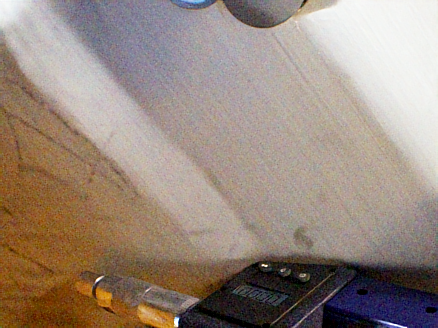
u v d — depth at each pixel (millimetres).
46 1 215
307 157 226
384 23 193
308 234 244
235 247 255
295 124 220
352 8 193
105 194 256
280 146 226
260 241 251
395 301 220
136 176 248
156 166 243
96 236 270
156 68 220
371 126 213
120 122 236
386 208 229
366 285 232
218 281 267
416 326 206
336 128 217
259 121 222
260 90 216
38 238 279
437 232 229
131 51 219
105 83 228
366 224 235
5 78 237
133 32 215
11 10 220
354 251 243
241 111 222
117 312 257
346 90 208
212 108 224
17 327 316
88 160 249
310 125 218
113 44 219
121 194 255
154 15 209
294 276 238
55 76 231
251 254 255
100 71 226
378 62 200
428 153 214
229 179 239
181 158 238
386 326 212
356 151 220
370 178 224
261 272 244
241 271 262
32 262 288
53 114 241
